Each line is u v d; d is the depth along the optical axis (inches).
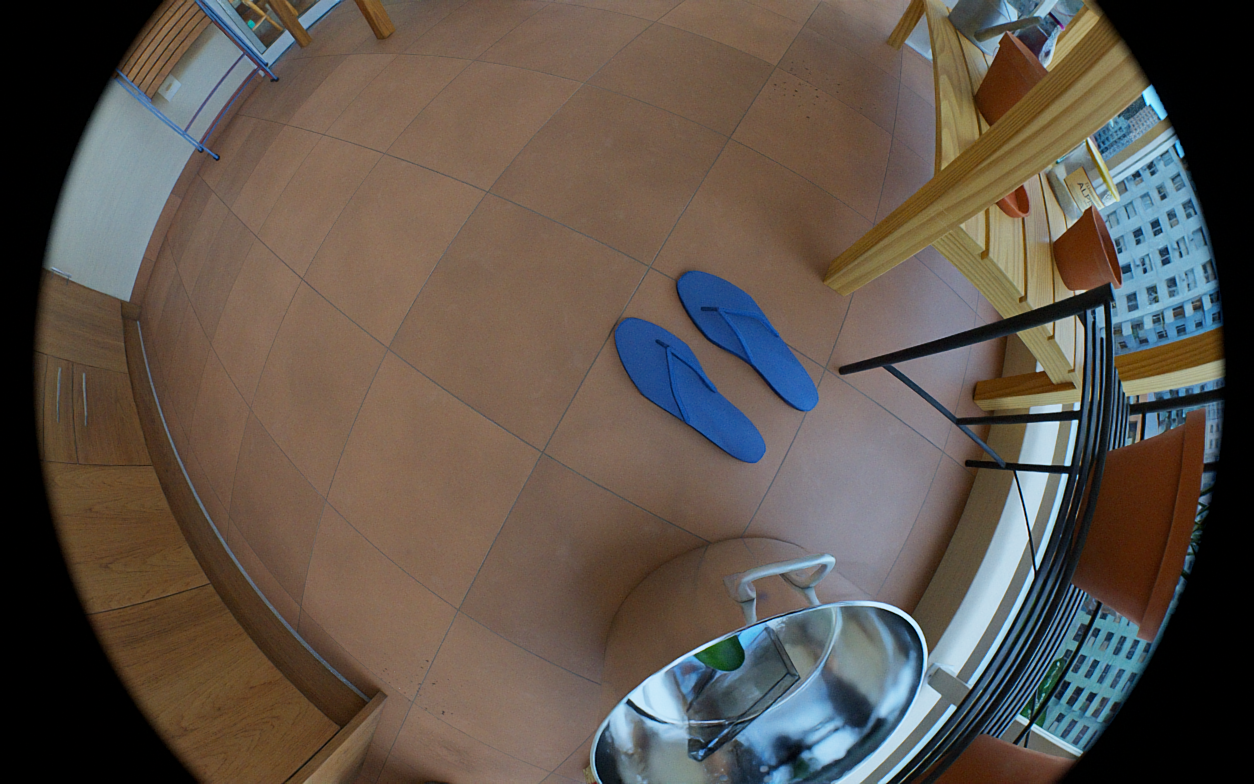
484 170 21.62
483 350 20.11
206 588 10.99
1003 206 10.09
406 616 17.98
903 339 20.29
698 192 21.36
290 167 22.38
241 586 15.92
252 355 20.07
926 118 23.20
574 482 19.26
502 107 22.39
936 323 20.46
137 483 9.41
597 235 20.95
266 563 17.92
